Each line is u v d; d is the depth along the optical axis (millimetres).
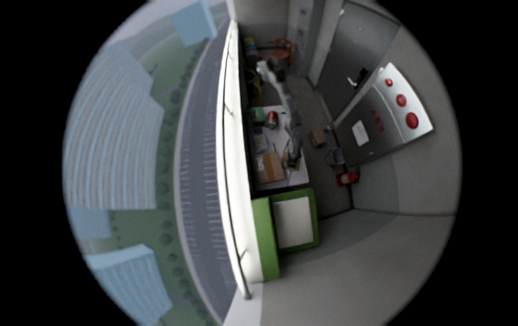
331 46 1011
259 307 291
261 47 2601
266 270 488
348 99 1248
